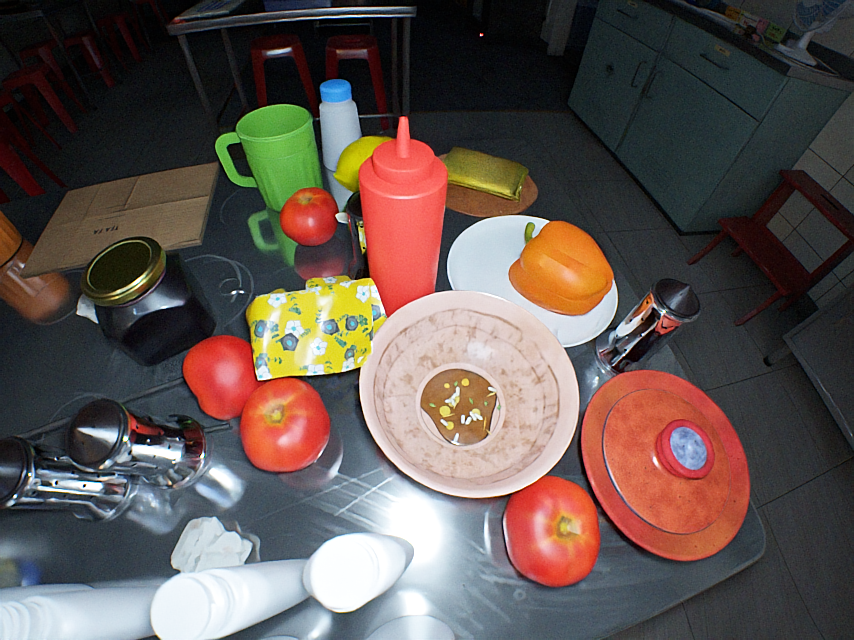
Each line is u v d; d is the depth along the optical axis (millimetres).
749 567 778
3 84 1653
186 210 412
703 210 1403
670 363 316
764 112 1014
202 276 356
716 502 202
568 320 333
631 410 240
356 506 239
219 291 343
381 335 254
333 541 120
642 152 1665
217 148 368
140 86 2478
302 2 1140
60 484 176
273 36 1798
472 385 289
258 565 145
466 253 380
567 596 208
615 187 1785
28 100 1924
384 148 204
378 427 220
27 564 192
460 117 2156
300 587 159
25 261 362
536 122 2178
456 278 357
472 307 284
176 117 2110
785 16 1104
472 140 539
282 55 1708
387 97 2297
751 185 1311
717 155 1250
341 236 398
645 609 201
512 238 398
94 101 2351
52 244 374
